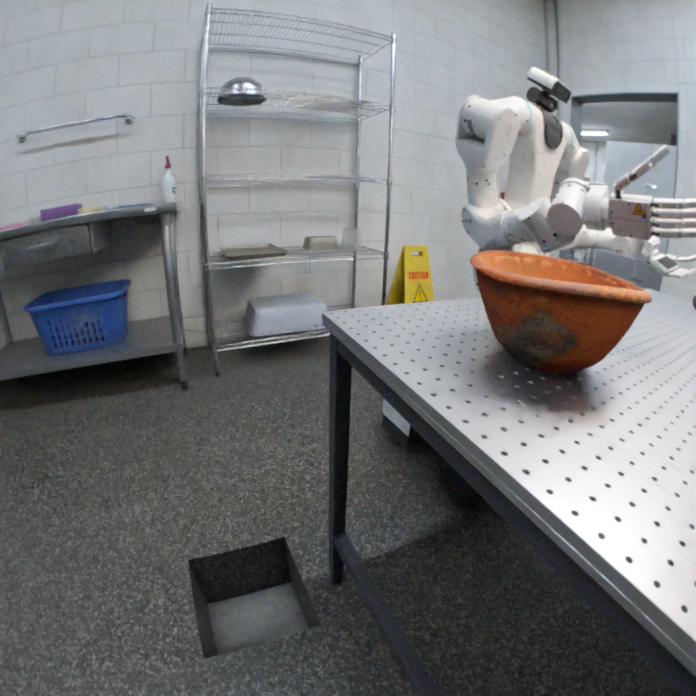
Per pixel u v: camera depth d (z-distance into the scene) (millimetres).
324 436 1438
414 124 2292
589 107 4879
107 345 1559
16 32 976
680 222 412
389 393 424
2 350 1476
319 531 995
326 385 1833
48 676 437
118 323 1567
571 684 505
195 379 1836
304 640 678
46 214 1348
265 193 2074
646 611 126
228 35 1471
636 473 222
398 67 2072
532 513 218
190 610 713
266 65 1753
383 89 2101
